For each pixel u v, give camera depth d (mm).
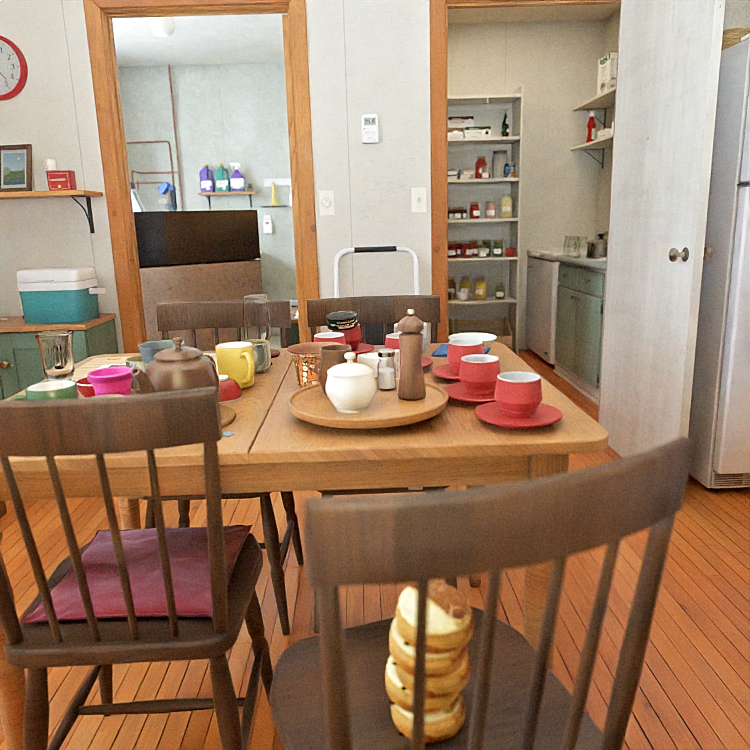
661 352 2566
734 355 2404
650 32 2571
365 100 2919
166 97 6069
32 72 2873
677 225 2404
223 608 1066
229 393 1366
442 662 800
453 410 1258
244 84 6054
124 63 5879
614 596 1934
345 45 2867
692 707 1492
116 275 3063
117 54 5568
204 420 950
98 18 2813
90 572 1237
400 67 2890
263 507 1750
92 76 2865
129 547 1331
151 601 1139
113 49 2910
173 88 6053
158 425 929
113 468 1068
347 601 1950
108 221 3022
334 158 2974
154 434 932
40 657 1051
